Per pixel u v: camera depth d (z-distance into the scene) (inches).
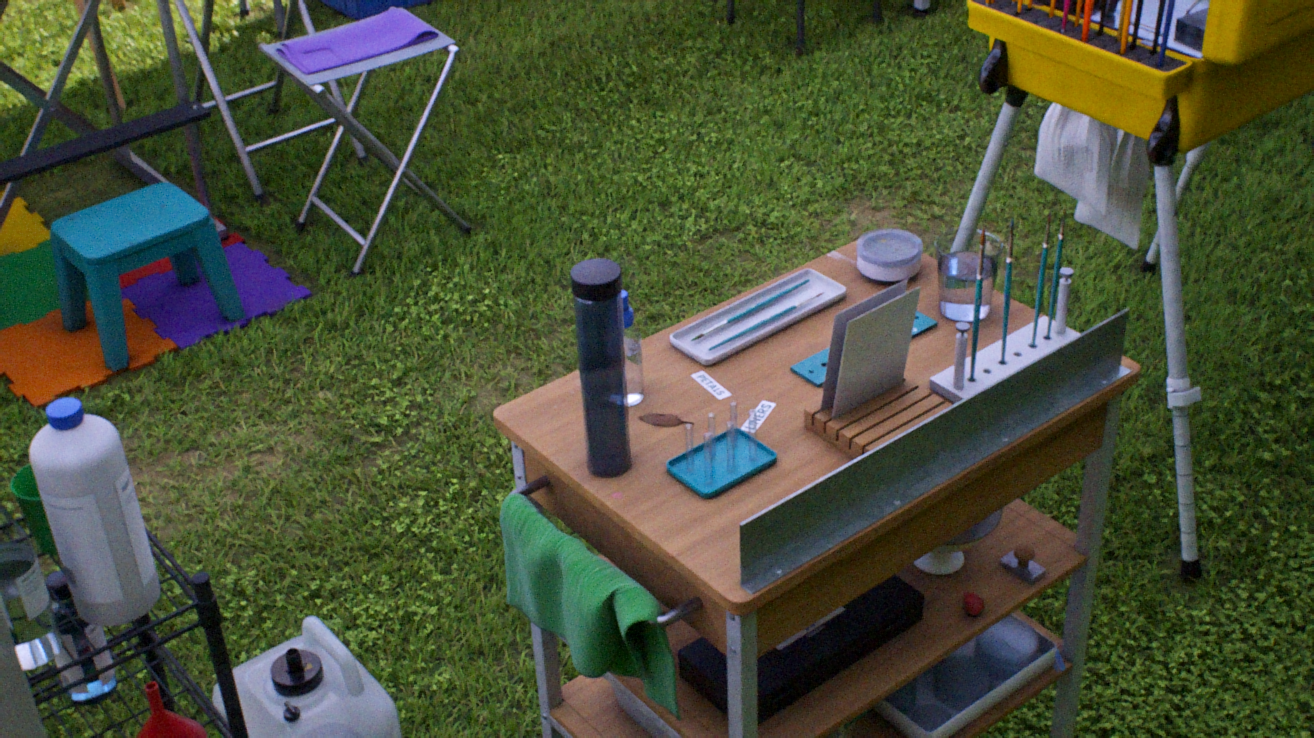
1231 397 119.66
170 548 110.83
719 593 62.66
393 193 137.19
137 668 101.30
